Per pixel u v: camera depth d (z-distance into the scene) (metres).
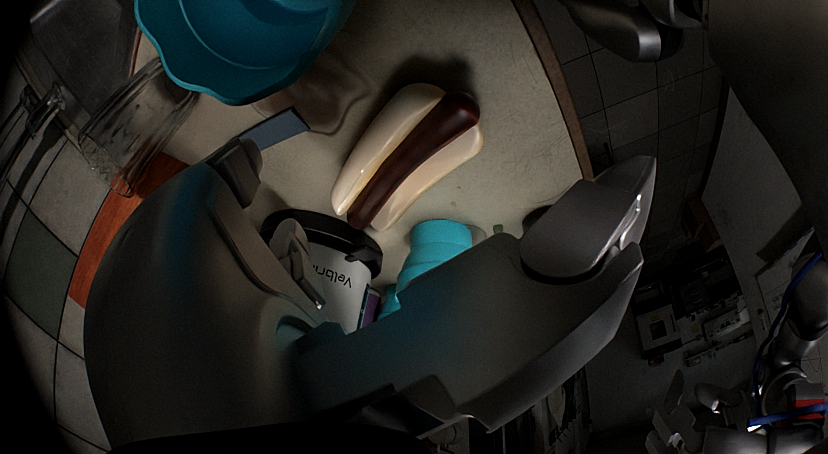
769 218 0.813
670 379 2.762
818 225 0.068
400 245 0.340
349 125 0.189
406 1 0.122
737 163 1.067
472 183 0.247
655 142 1.358
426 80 0.164
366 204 0.196
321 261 0.262
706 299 2.681
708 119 1.175
